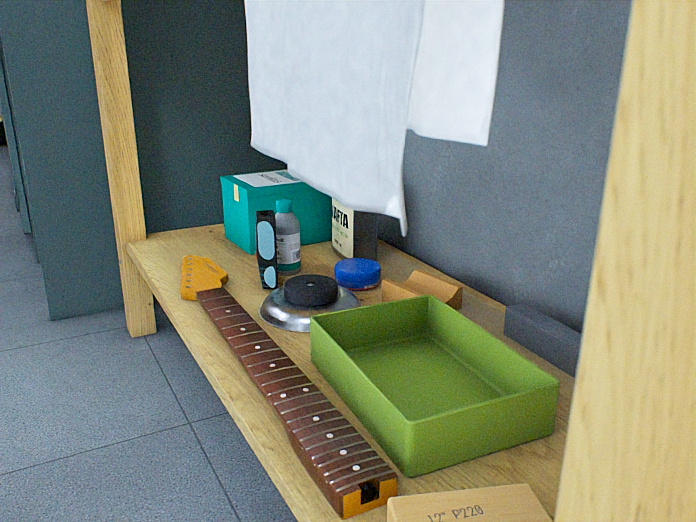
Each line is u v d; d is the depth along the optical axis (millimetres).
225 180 1158
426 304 804
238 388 701
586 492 218
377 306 773
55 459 894
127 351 1199
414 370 733
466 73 302
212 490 836
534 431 607
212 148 1371
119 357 1176
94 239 1311
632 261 186
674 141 168
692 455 179
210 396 1052
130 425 973
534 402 594
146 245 1169
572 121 777
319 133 374
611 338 197
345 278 965
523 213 878
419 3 268
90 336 1257
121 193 1154
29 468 876
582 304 809
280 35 386
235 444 930
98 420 985
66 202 1263
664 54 167
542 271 863
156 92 1280
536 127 831
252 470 875
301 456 573
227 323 802
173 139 1325
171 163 1339
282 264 1018
